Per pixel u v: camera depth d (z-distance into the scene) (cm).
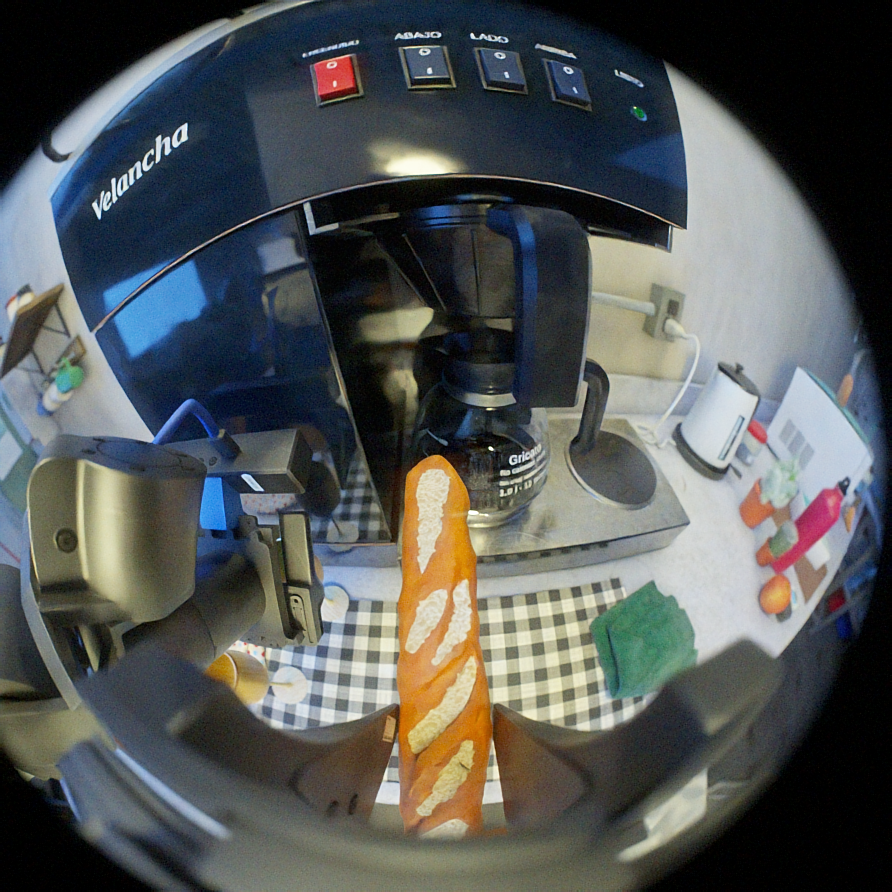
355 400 18.6
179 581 7.2
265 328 13.3
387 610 31.9
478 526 30.3
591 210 10.3
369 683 25.7
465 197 12.0
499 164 6.5
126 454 6.3
